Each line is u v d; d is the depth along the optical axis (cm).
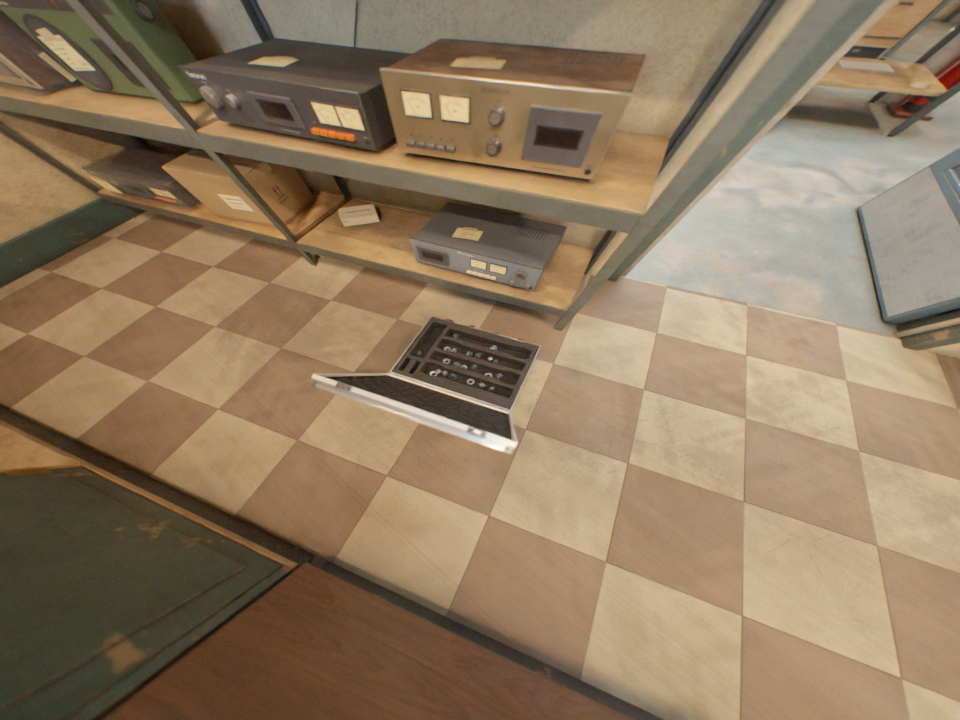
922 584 56.3
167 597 36.0
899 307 87.6
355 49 54.0
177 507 55.7
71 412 75.3
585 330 89.0
